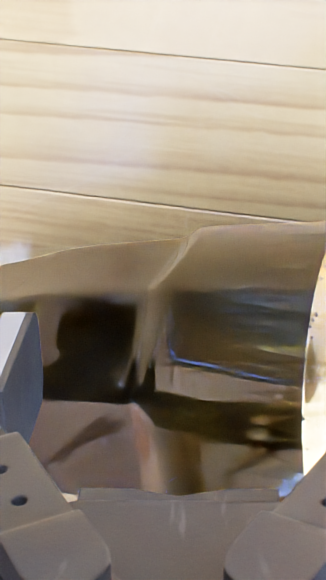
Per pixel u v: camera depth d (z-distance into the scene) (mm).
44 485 156
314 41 257
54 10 269
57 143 283
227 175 276
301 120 266
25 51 275
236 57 263
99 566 135
